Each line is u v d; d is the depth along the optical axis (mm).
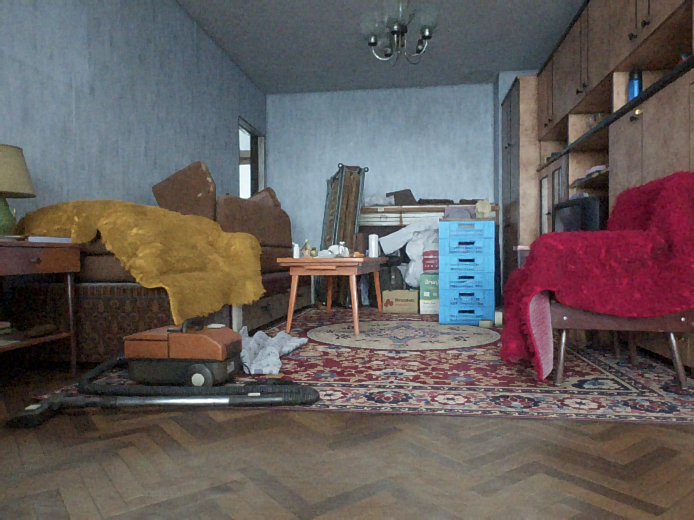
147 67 3646
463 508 1047
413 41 4902
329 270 3374
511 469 1238
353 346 2890
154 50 3744
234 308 2917
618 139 2859
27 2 2526
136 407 1761
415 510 1040
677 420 1576
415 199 6083
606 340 3019
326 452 1349
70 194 2834
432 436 1465
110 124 3205
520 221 4812
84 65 2957
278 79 5937
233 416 1657
